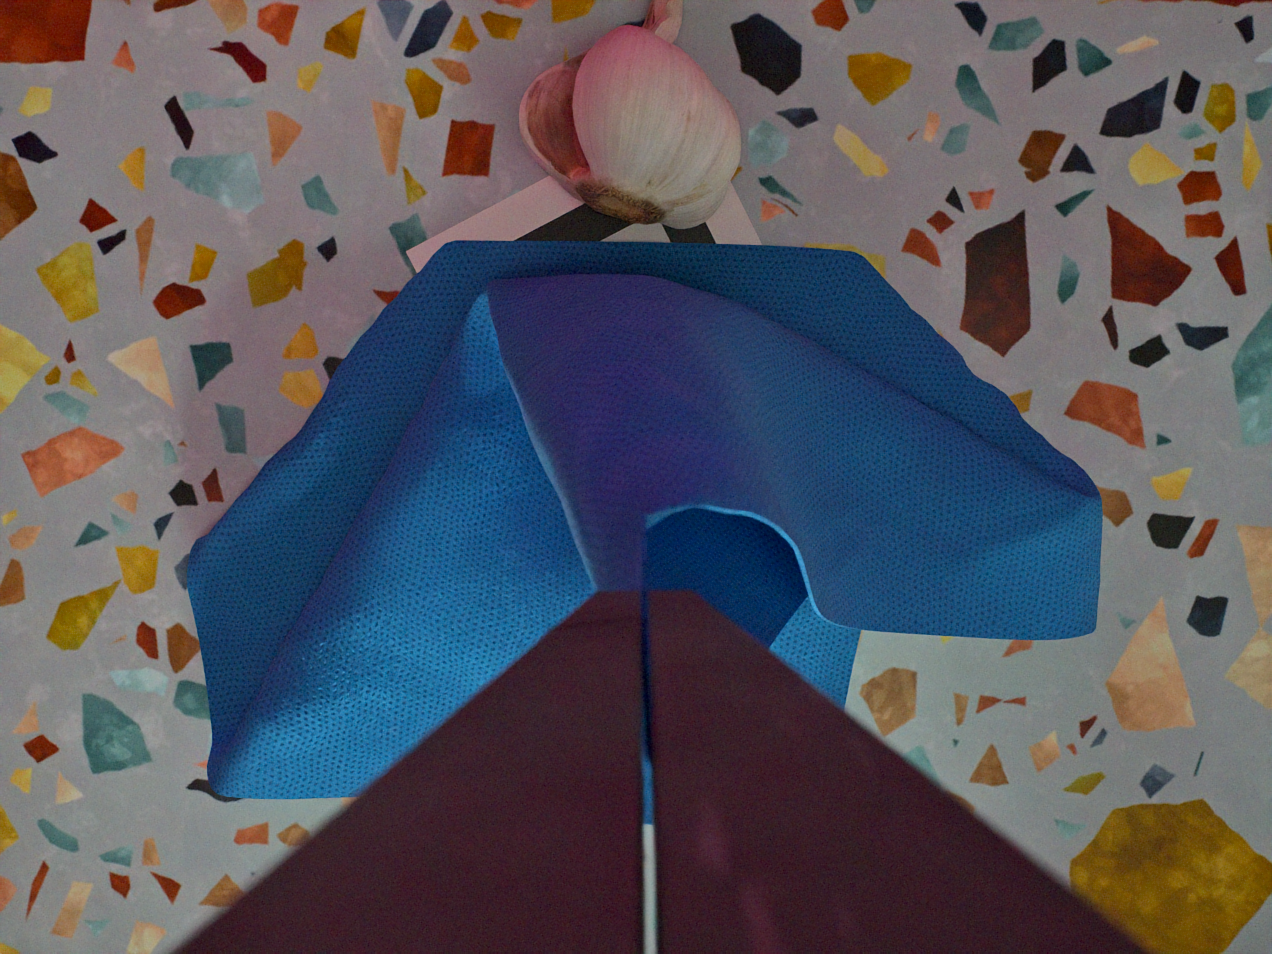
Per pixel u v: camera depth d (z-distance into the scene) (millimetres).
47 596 305
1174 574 302
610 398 174
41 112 294
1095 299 296
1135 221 294
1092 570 286
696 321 225
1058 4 289
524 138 265
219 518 303
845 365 280
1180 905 310
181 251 297
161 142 294
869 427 278
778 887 52
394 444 296
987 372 298
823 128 293
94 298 298
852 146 293
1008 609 284
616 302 216
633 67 236
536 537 293
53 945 314
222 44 292
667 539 239
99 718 308
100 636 306
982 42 290
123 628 306
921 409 284
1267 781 307
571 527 174
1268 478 300
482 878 54
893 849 56
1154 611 303
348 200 295
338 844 58
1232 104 291
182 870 312
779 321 296
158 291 298
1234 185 293
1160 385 298
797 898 51
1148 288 296
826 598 251
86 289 298
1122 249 295
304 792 291
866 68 291
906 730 307
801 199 294
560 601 294
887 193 294
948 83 291
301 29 291
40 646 306
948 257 295
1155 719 306
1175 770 307
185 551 304
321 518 294
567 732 75
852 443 275
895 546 278
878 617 272
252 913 51
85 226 296
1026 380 298
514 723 77
